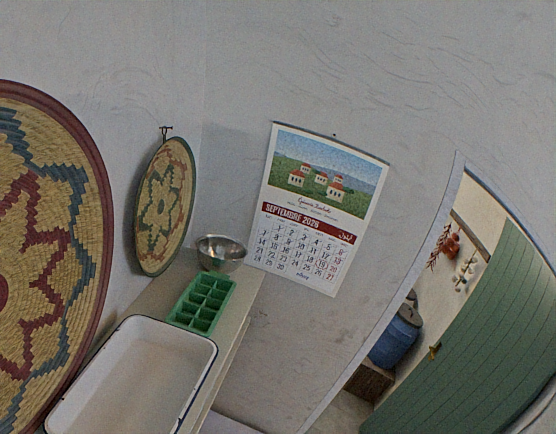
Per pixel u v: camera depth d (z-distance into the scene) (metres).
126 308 0.660
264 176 0.581
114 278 0.556
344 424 2.297
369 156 0.404
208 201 0.708
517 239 0.475
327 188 0.524
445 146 0.243
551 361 0.395
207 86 0.452
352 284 0.674
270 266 0.764
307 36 0.214
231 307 0.661
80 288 0.459
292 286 0.782
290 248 0.693
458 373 1.126
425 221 0.432
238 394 1.258
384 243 0.542
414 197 0.409
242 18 0.240
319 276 0.707
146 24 0.221
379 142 0.364
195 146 0.574
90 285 0.469
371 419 2.081
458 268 1.314
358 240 0.575
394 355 1.972
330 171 0.488
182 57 0.337
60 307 0.436
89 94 0.266
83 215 0.377
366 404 2.392
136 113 0.356
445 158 0.271
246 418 1.349
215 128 0.537
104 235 0.426
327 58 0.250
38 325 0.411
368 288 0.654
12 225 0.290
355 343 0.798
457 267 1.328
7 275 0.320
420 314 1.880
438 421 1.241
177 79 0.374
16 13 0.103
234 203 0.679
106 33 0.201
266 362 1.051
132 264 0.593
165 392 0.543
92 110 0.288
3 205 0.265
